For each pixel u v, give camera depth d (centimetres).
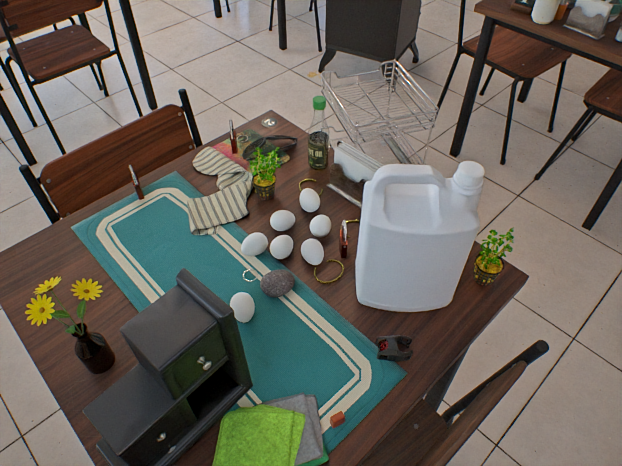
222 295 91.5
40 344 84.5
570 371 160.3
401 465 98.5
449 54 307.5
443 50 311.1
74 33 230.4
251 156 119.6
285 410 75.1
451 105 267.8
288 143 123.6
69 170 110.8
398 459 99.3
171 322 63.3
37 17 187.7
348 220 105.2
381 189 73.1
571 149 241.6
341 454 72.2
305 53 307.6
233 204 106.1
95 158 114.2
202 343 64.0
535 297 180.7
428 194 75.8
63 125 255.1
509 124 219.1
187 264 96.6
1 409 151.0
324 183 113.3
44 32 330.3
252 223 104.5
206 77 287.7
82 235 101.8
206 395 76.1
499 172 229.3
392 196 75.5
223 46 314.2
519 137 248.1
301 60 301.5
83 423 75.1
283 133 126.5
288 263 97.1
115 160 118.1
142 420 63.9
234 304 85.5
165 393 66.5
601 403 152.6
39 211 211.3
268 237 101.8
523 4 176.9
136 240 100.9
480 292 92.3
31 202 215.2
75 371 81.1
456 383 157.7
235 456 71.1
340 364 82.0
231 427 74.2
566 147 242.7
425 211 74.0
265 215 106.2
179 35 325.2
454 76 289.0
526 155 238.1
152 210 106.9
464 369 161.1
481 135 249.1
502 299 91.2
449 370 121.7
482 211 211.6
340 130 232.7
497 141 245.7
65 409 76.6
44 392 155.0
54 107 266.8
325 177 114.7
